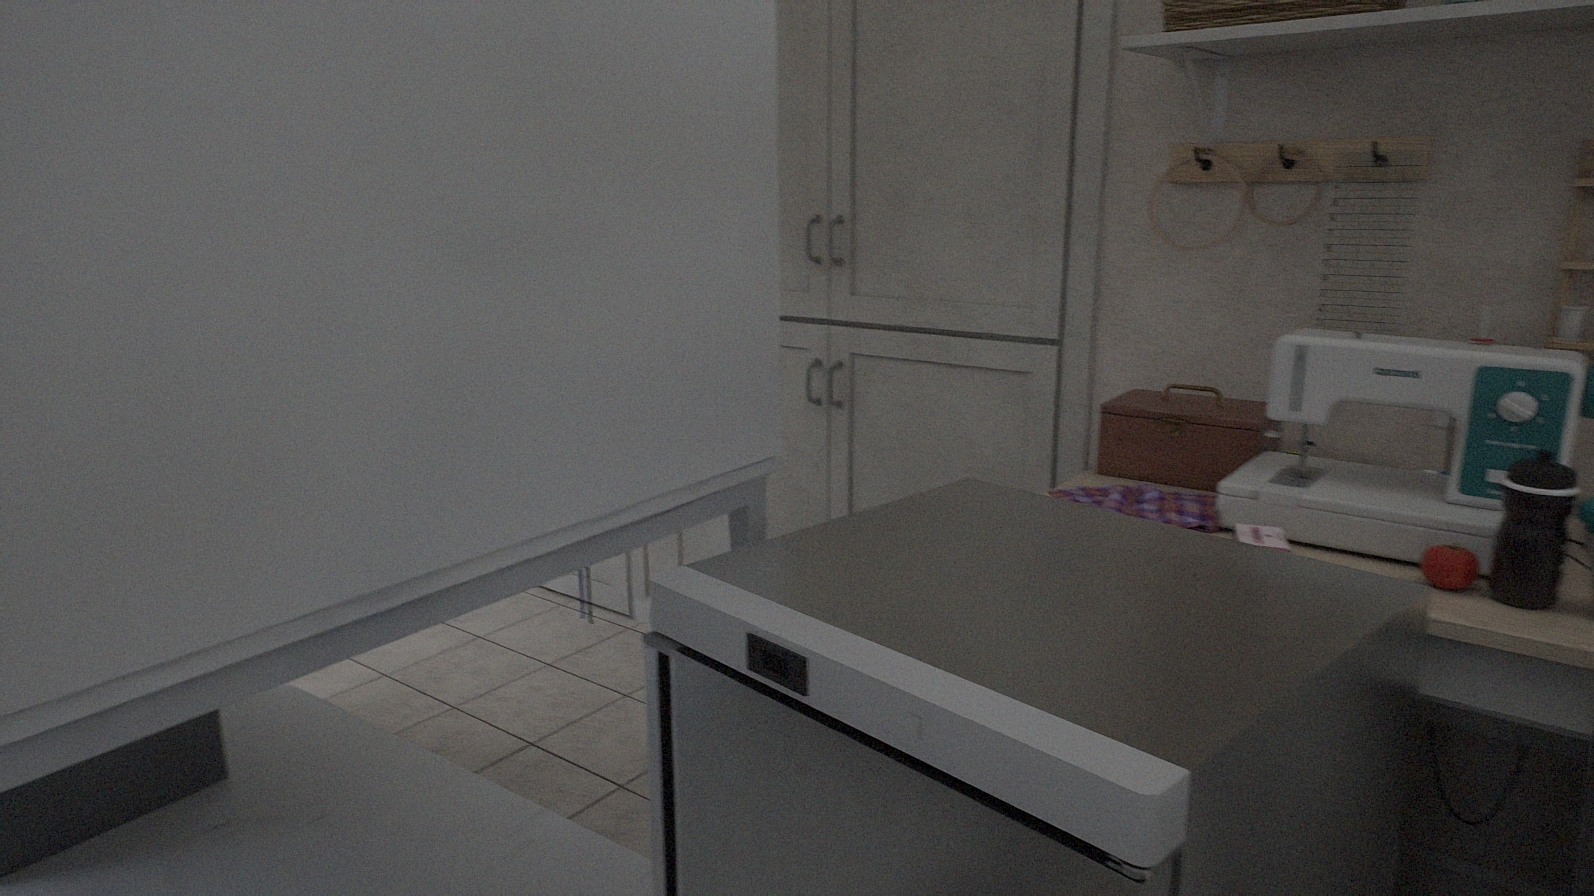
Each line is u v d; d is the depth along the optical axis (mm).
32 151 726
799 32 2461
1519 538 1339
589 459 1168
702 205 1258
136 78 769
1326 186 1876
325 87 878
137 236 782
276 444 885
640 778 2372
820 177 2493
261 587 892
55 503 765
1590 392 1411
